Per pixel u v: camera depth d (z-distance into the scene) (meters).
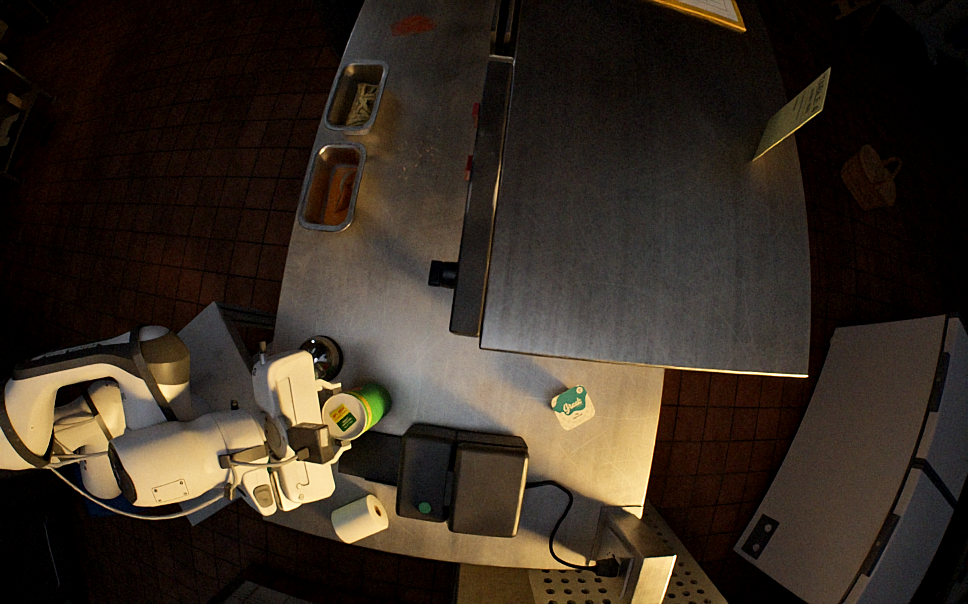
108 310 1.604
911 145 1.830
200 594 1.407
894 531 0.668
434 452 0.598
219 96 1.766
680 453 1.550
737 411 1.574
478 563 0.660
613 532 0.609
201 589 1.412
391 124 0.771
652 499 1.523
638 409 0.701
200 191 1.690
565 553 0.663
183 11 1.884
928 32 1.566
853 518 0.886
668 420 1.570
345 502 0.673
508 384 0.706
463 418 0.698
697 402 1.580
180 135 1.737
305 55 1.794
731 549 1.478
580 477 0.684
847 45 1.936
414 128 0.769
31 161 1.747
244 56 1.803
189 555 1.440
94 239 1.657
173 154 1.721
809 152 1.762
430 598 1.455
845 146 1.783
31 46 1.982
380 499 0.675
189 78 1.791
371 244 0.737
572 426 0.647
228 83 1.777
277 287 1.631
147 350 0.338
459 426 0.696
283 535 1.482
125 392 0.328
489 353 0.713
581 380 0.708
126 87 1.801
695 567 0.975
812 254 1.678
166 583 1.402
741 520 1.499
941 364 0.770
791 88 1.824
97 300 1.610
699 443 1.555
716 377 1.595
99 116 1.776
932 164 1.821
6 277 1.619
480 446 0.581
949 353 0.759
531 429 0.696
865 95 1.864
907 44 1.896
